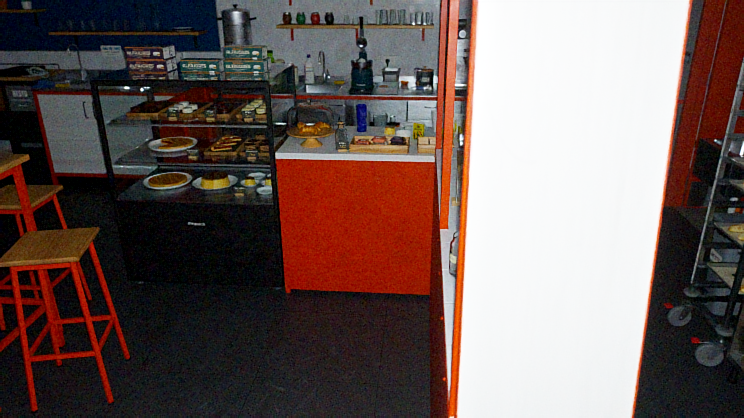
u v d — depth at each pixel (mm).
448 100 1921
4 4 5210
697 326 3172
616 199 894
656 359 2904
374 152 3181
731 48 4264
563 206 905
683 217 4588
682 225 4443
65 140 5211
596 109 863
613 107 860
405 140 3226
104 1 5232
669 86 846
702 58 4350
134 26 5293
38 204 3014
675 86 845
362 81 4820
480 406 1007
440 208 2089
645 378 2768
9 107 5191
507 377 988
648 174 880
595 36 838
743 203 2876
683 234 4290
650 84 847
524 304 952
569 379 978
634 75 846
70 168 5314
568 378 977
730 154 3171
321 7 5073
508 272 940
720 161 2817
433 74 5031
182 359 2932
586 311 945
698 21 4326
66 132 5180
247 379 2783
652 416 2530
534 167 894
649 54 837
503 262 937
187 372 2835
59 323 2772
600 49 842
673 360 2895
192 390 2711
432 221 3210
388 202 3246
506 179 903
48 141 5231
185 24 5242
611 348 957
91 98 5035
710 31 4269
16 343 3071
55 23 5352
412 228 3293
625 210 897
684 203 4753
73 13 5300
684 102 4501
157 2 5191
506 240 927
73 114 5108
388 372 2824
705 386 2711
